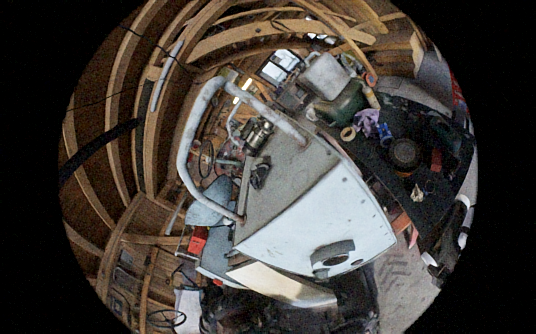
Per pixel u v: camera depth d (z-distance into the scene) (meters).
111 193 1.047
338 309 0.476
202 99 0.172
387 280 0.340
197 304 0.849
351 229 0.249
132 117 1.134
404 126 0.289
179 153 0.230
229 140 1.446
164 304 0.728
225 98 3.929
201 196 0.323
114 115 0.598
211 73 1.867
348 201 0.214
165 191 2.928
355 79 0.485
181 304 0.700
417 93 0.436
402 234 0.469
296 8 0.560
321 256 0.272
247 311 0.823
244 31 0.886
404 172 0.223
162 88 1.059
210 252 0.924
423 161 0.185
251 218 0.368
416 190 0.181
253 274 0.640
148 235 1.788
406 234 0.432
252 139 0.593
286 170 0.328
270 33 0.939
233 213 0.383
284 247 0.317
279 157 0.407
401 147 0.247
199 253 0.991
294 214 0.249
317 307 0.645
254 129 0.588
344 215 0.231
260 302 0.918
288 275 0.571
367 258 0.324
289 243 0.303
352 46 0.862
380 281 0.391
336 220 0.241
